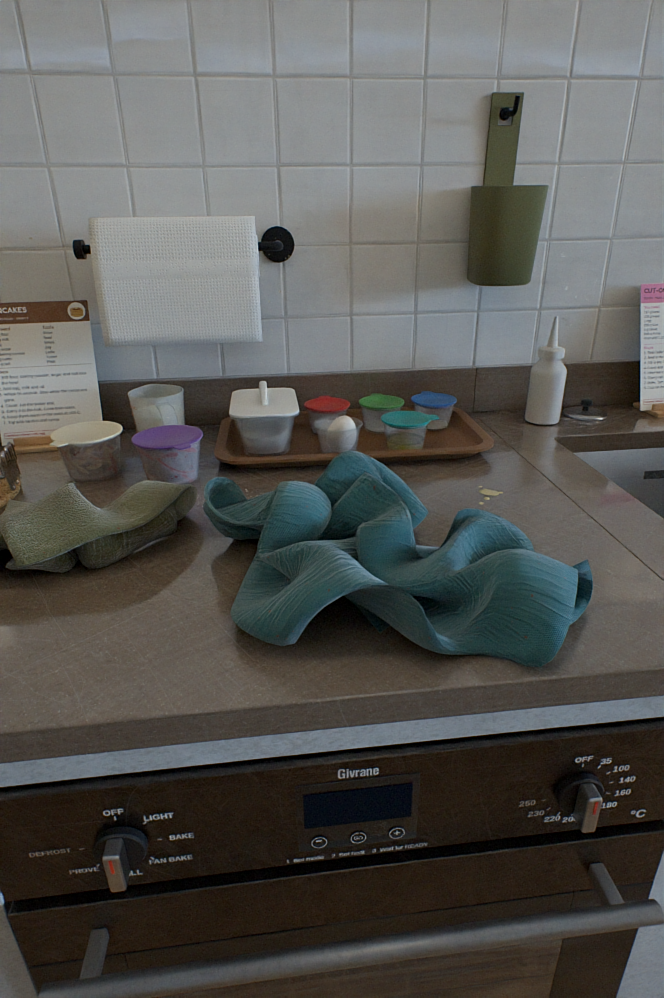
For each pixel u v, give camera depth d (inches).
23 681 17.48
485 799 20.20
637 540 24.56
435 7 32.03
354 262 36.91
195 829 19.14
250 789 18.69
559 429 37.60
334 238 36.20
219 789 18.52
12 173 32.91
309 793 19.01
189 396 38.40
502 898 22.56
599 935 24.41
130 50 31.26
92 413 36.08
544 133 35.17
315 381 38.96
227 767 18.50
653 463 38.17
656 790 21.06
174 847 19.38
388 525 20.80
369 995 30.33
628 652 18.26
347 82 32.96
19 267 34.87
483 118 34.47
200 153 33.54
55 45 30.82
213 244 31.81
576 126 35.22
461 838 20.92
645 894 23.55
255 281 32.45
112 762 17.95
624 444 37.20
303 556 19.68
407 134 34.35
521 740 19.30
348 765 18.75
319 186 34.92
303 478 31.00
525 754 19.50
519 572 18.19
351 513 22.87
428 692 16.96
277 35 31.72
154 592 21.58
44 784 18.06
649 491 38.96
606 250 38.42
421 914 22.39
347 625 19.65
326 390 39.30
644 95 34.97
